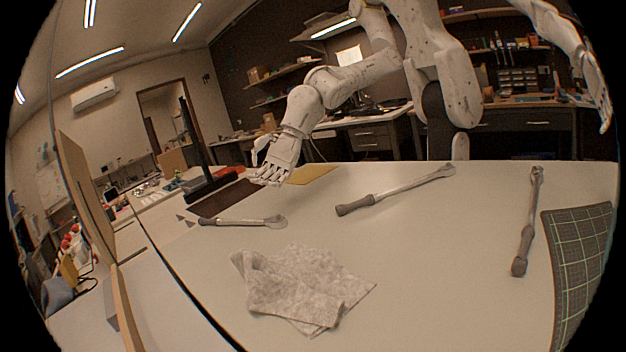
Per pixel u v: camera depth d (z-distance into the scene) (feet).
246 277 1.062
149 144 11.439
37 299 2.182
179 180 5.143
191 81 12.974
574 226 0.703
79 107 7.936
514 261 0.736
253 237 1.819
